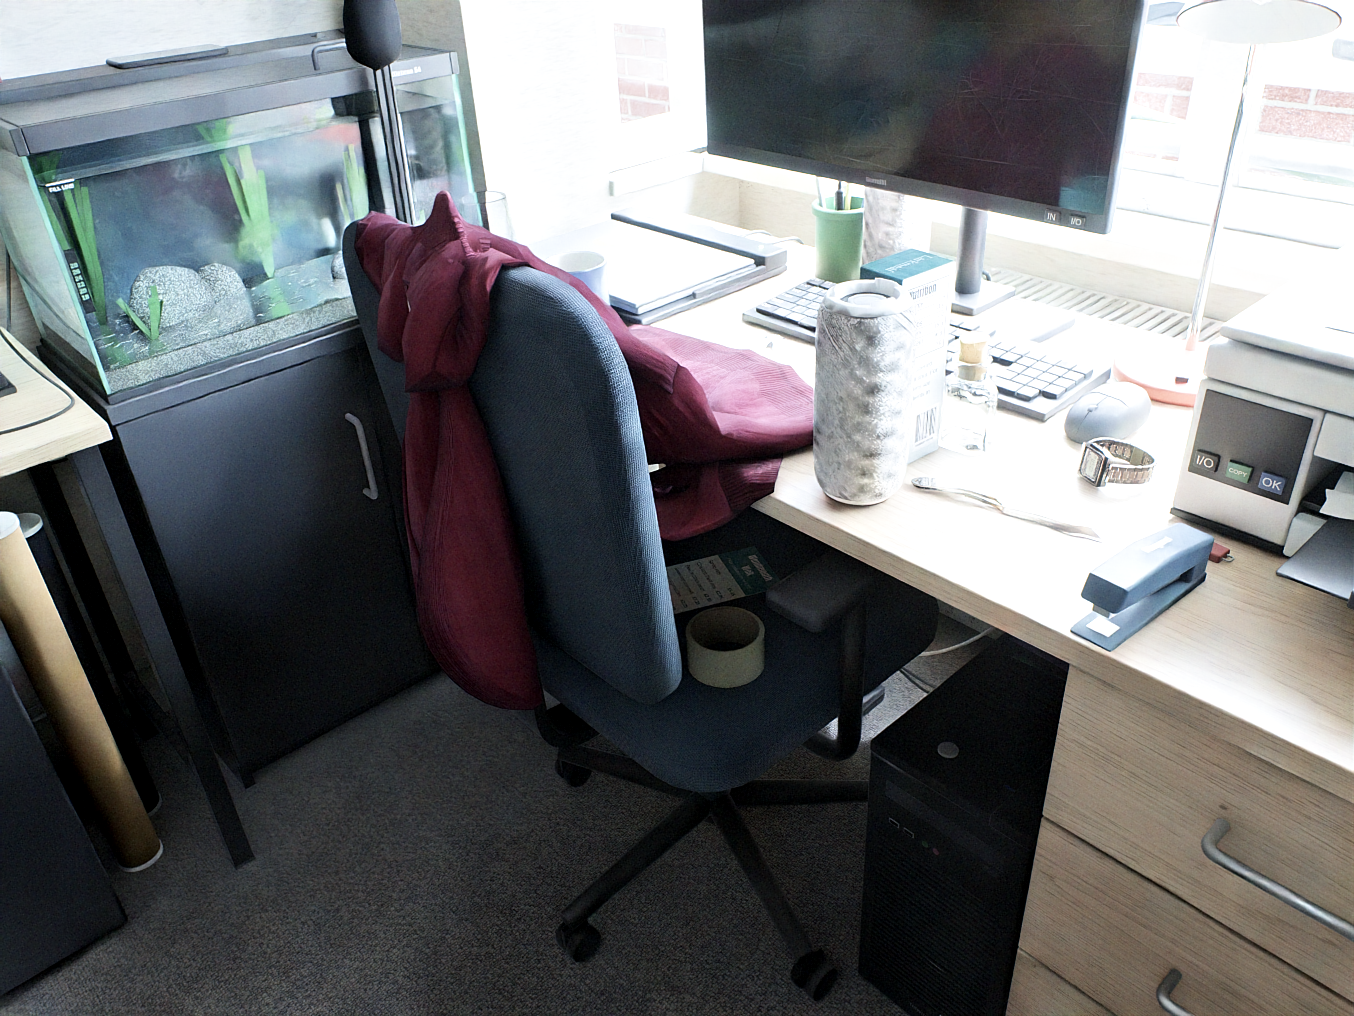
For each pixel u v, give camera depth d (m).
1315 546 0.796
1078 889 0.931
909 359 0.914
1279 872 0.771
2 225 1.459
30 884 1.374
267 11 1.625
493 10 1.551
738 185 2.016
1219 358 0.858
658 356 1.016
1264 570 0.873
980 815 1.078
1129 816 0.855
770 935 1.457
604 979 1.413
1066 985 0.993
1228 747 0.762
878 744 1.158
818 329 0.923
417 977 1.430
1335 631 0.803
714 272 1.465
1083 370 1.158
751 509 1.510
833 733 1.781
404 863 1.595
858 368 0.903
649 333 1.336
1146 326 1.409
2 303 1.524
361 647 1.772
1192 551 0.825
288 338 1.497
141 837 1.591
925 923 1.221
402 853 1.612
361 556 1.707
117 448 1.419
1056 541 0.924
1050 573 0.885
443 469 0.950
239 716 1.660
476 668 1.003
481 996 1.401
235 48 1.544
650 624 0.961
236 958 1.470
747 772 1.126
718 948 1.444
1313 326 0.840
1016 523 0.951
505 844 1.616
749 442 1.044
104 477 1.263
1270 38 0.928
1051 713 1.185
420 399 0.970
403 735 1.831
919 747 1.151
